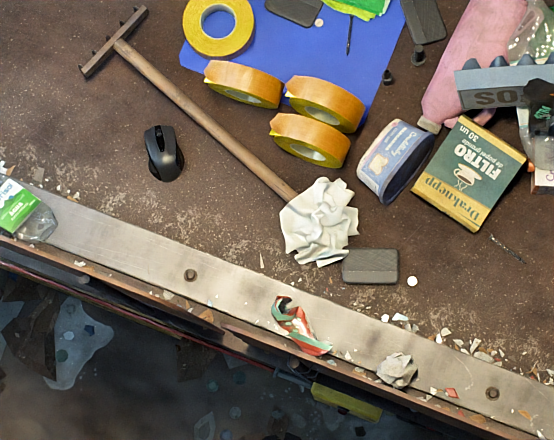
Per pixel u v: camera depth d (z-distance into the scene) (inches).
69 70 100.45
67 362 129.09
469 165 94.80
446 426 91.94
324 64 99.10
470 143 94.26
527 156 96.64
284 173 97.58
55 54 100.81
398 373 90.45
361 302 95.13
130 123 99.21
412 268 95.42
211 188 97.71
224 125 98.69
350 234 95.89
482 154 94.24
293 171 97.57
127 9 101.21
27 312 130.47
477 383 91.97
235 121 98.70
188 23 98.37
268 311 94.04
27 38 101.24
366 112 98.08
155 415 127.43
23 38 101.26
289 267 96.03
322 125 92.78
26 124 99.74
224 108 98.98
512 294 94.53
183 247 95.46
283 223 95.78
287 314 92.79
